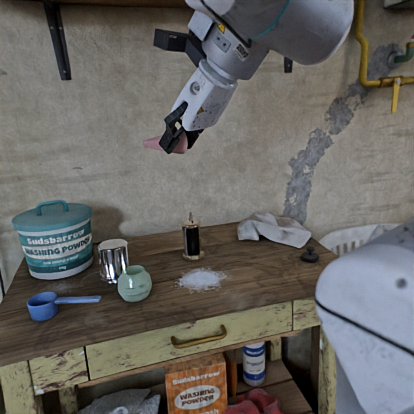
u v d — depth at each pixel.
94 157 1.067
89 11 0.966
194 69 1.074
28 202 1.054
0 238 1.062
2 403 1.205
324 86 1.200
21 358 0.683
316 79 1.186
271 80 1.146
